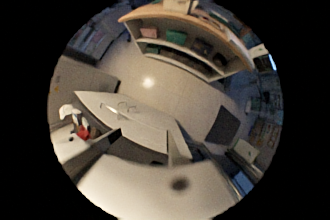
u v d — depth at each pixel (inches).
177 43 19.96
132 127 11.49
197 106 42.90
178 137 15.67
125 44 34.59
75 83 7.85
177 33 13.99
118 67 38.39
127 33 31.45
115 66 38.09
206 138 46.56
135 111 20.56
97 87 21.90
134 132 10.37
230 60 16.39
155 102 42.58
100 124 7.06
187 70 39.05
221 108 42.94
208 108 43.08
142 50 30.24
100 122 7.41
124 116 13.87
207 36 12.80
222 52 16.25
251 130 48.29
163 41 20.08
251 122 46.21
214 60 19.64
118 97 27.13
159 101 42.49
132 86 40.97
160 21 11.58
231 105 42.63
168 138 2.71
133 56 37.35
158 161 7.71
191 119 44.19
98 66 36.70
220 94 41.45
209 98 42.04
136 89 41.31
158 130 15.14
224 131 46.08
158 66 39.08
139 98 42.18
